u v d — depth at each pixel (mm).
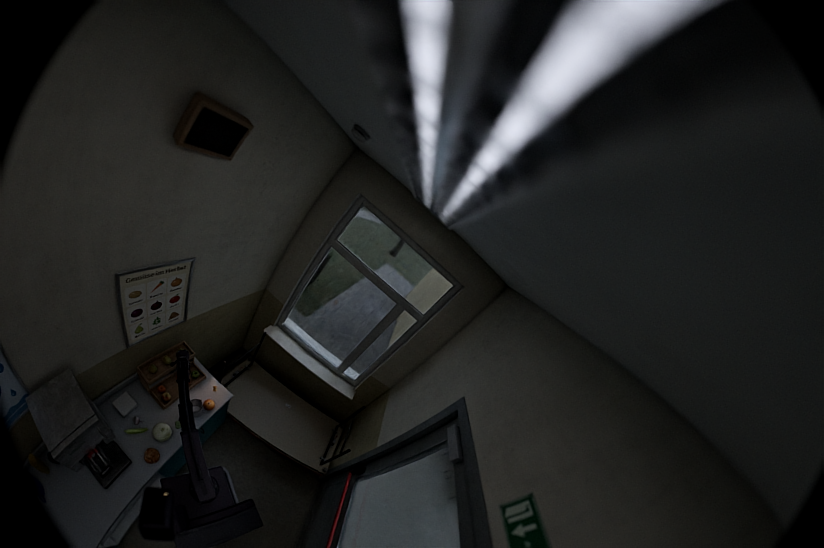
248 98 437
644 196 118
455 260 1630
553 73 73
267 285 1745
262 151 707
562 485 385
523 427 669
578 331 735
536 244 457
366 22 95
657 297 184
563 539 245
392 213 1527
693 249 96
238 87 367
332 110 738
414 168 513
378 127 568
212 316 1154
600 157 83
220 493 431
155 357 639
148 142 220
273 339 1783
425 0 64
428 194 675
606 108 83
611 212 174
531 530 324
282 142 768
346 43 199
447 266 1647
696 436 177
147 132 197
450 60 95
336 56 254
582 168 101
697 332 132
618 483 269
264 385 1754
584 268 333
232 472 995
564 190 136
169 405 628
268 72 408
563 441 500
